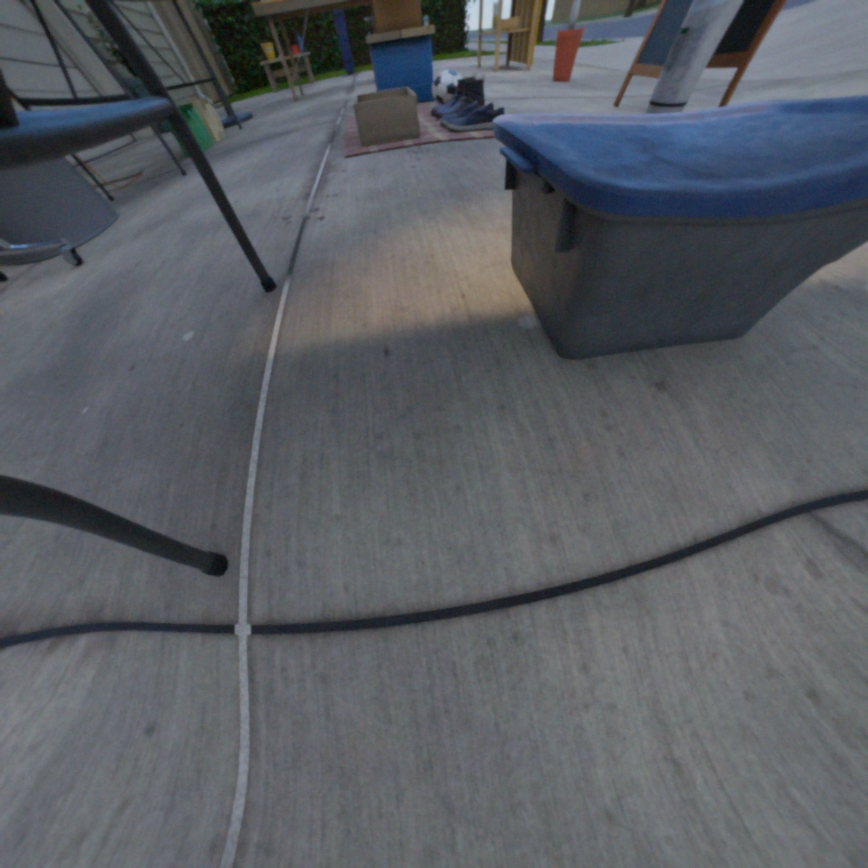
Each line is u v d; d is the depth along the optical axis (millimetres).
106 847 241
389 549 377
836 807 219
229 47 5351
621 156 295
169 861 232
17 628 344
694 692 257
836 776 225
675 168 276
